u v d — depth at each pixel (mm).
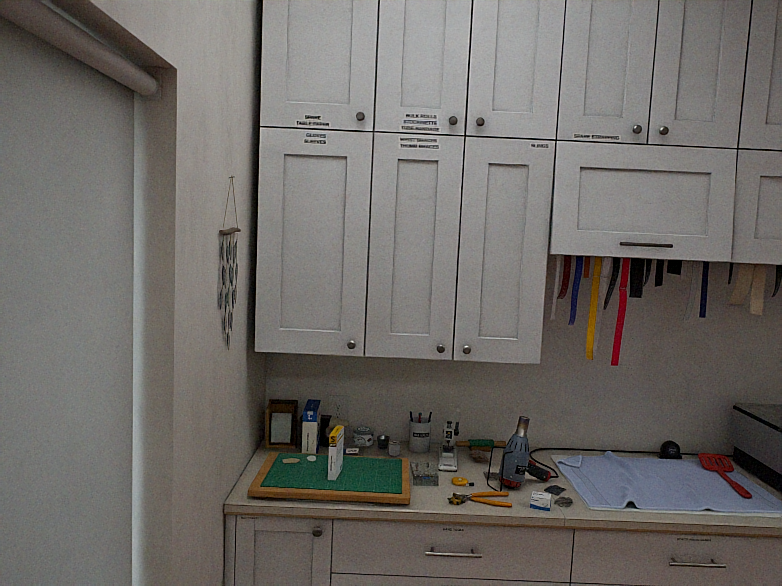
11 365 940
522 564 1971
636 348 2544
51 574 1084
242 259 2043
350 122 2066
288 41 2048
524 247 2109
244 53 1946
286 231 2109
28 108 954
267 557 1974
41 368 1023
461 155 2078
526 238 2106
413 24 2044
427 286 2129
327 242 2113
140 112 1363
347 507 1929
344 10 2039
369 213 2105
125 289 1339
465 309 2129
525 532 1961
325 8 2038
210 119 1616
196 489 1639
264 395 2534
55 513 1088
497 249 2117
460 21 2036
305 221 2106
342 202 2100
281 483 1997
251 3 2009
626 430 2577
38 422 1021
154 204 1382
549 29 2039
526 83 2064
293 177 2091
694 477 2289
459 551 1966
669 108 2065
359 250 2108
